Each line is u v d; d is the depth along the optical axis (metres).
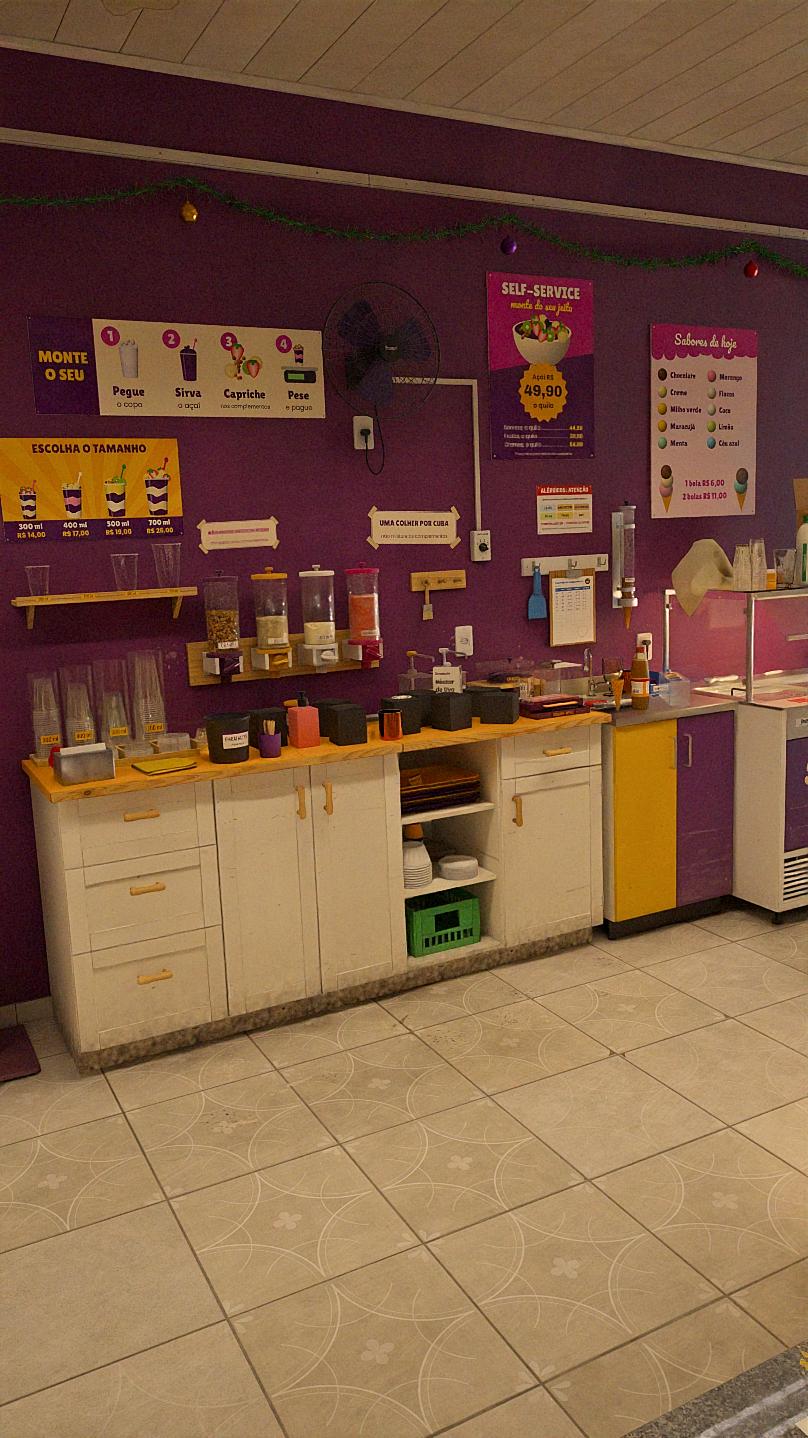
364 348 3.636
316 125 3.687
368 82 3.638
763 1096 2.961
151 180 3.460
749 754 4.172
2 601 3.412
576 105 3.912
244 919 3.361
